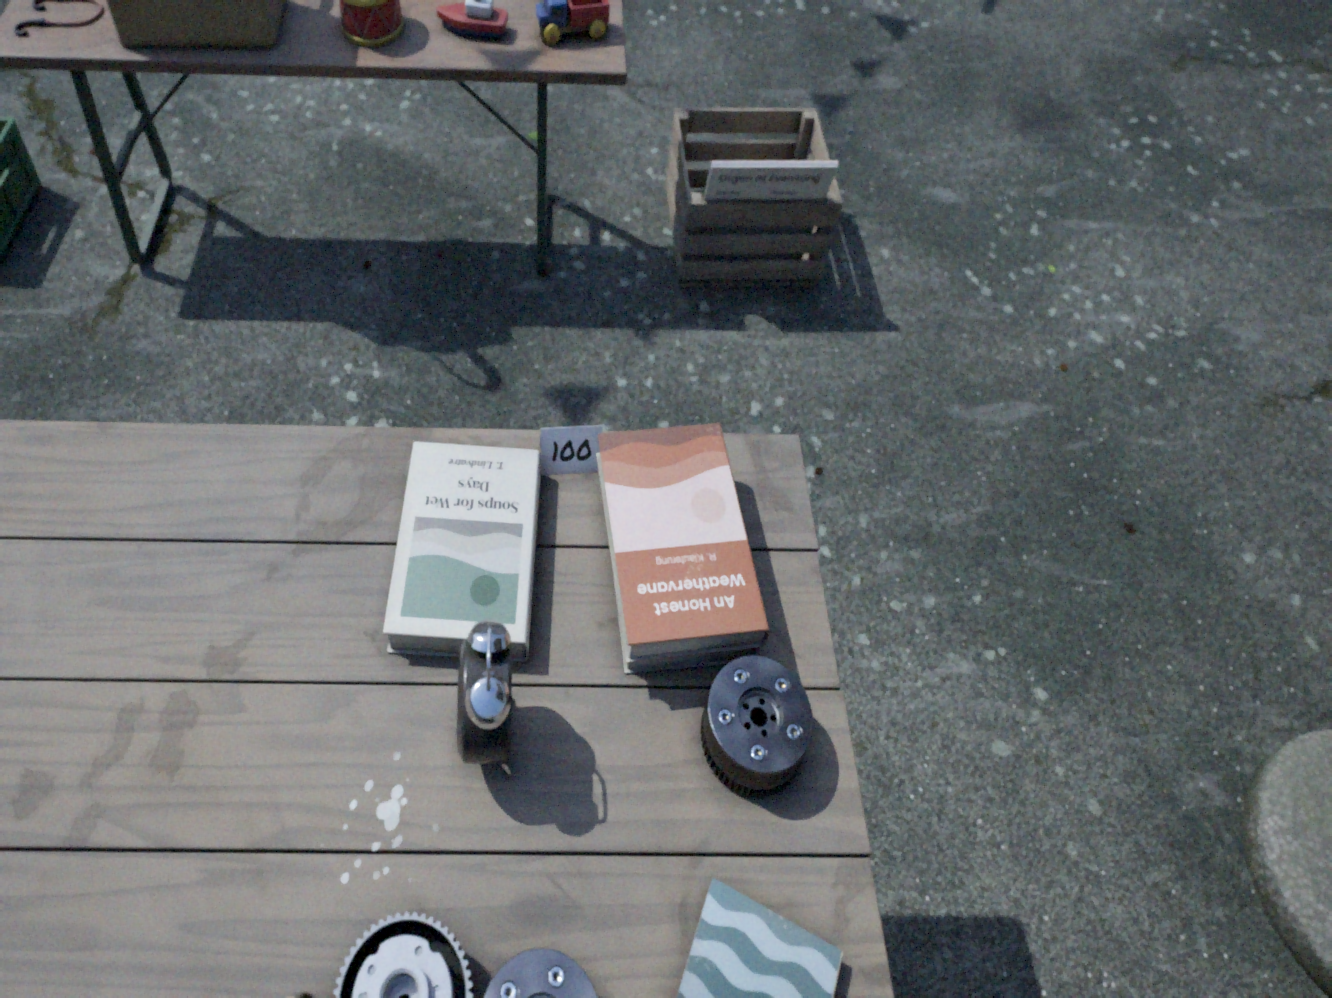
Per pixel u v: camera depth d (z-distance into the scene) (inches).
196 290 90.41
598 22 79.42
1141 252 97.35
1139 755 68.00
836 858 33.34
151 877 32.29
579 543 40.05
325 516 40.40
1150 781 66.98
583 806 34.03
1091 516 79.23
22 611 37.57
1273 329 91.85
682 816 33.94
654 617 35.06
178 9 75.87
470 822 33.60
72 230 94.42
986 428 84.06
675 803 34.19
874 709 69.31
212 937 31.33
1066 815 65.49
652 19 118.32
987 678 70.92
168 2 75.58
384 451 42.36
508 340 88.10
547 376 85.84
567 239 95.86
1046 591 75.16
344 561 39.25
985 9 121.87
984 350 89.20
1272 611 74.78
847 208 99.76
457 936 31.57
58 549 39.15
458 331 88.53
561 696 36.28
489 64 78.20
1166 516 79.45
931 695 70.04
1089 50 117.41
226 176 99.60
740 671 34.79
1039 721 69.19
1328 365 89.46
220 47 78.20
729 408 84.43
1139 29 120.36
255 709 35.63
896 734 68.32
